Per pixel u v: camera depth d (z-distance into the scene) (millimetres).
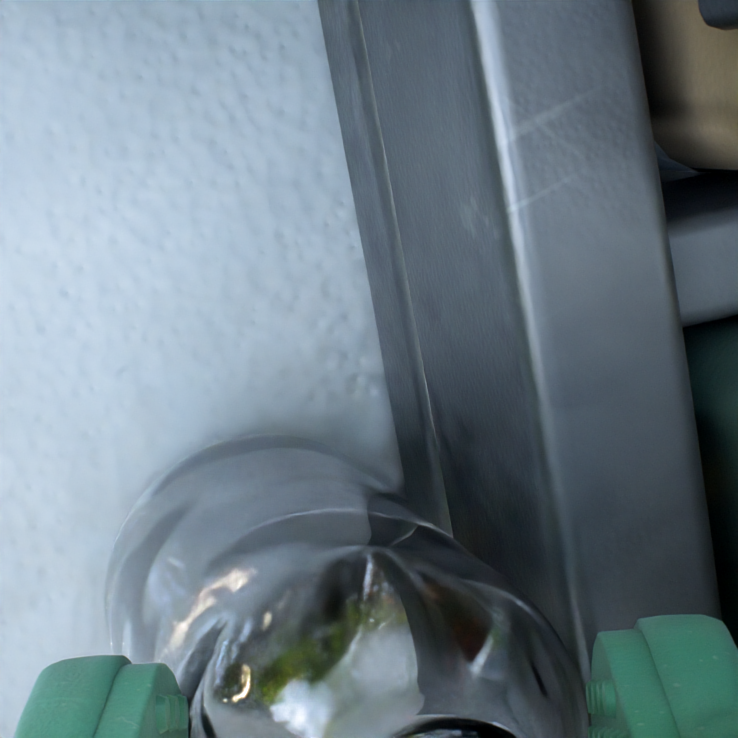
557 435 150
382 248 191
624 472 152
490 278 153
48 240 197
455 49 148
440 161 160
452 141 155
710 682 116
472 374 166
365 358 209
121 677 126
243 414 206
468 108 148
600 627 154
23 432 199
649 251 150
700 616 128
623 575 154
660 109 162
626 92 147
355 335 208
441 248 167
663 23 156
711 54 148
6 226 195
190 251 201
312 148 203
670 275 151
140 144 198
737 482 163
